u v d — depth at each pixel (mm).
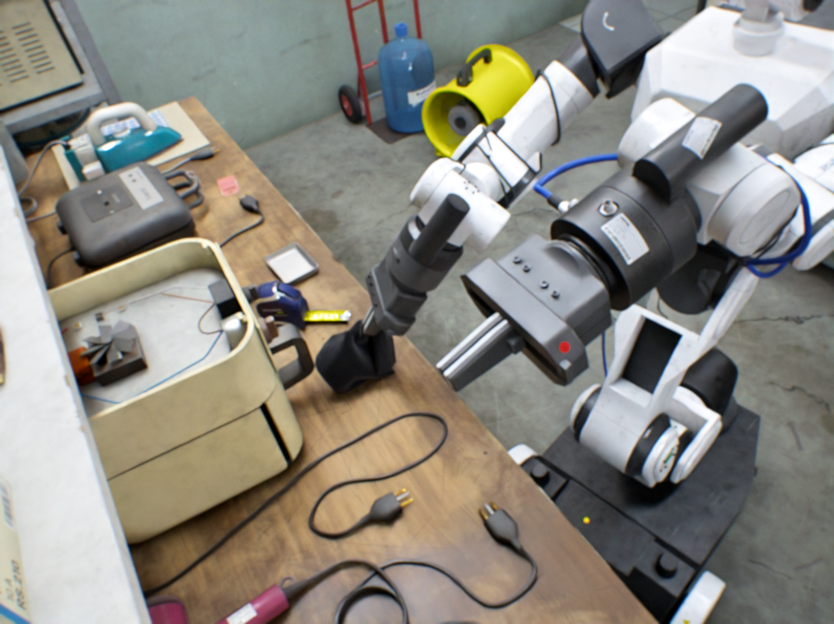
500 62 2867
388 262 890
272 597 801
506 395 2096
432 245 810
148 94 2943
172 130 1646
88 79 1880
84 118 1954
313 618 813
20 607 312
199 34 2911
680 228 461
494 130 1056
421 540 868
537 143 1046
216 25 2928
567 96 1016
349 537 882
